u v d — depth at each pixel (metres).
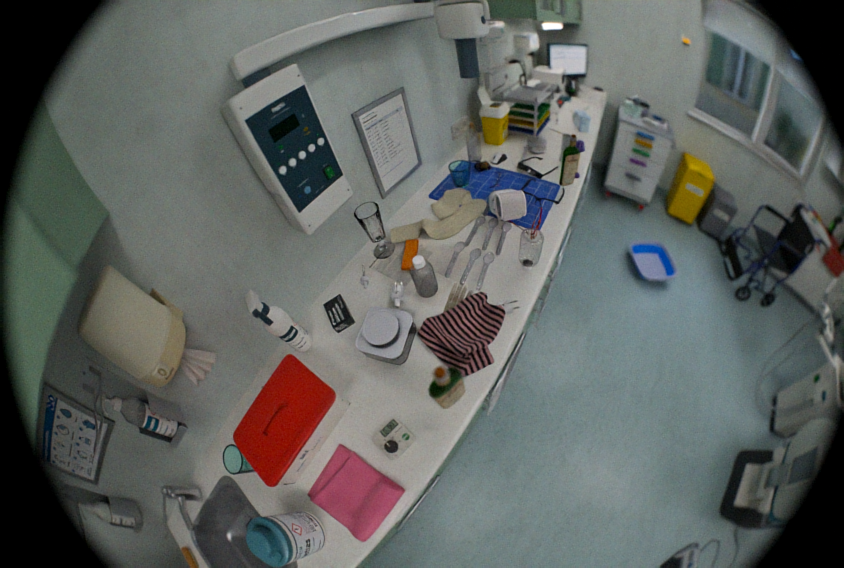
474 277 0.763
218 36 0.249
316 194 0.571
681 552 0.426
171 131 0.285
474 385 0.591
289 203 0.523
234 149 0.426
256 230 0.558
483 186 0.994
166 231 0.358
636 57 1.193
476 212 0.908
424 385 0.612
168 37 0.161
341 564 0.358
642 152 1.452
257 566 0.406
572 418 1.191
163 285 0.381
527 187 0.952
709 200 1.473
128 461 0.273
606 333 1.413
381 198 0.897
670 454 0.878
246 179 0.483
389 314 0.647
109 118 0.149
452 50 0.820
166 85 0.224
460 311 0.682
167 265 0.380
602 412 1.162
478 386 0.588
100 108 0.119
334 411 0.547
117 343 0.210
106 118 0.143
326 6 0.384
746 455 0.568
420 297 0.756
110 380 0.262
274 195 0.530
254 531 0.279
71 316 0.168
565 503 0.928
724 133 1.035
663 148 1.320
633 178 1.663
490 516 0.977
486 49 0.988
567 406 1.235
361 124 0.678
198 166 0.371
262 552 0.251
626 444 1.015
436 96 0.886
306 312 0.798
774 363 0.776
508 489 1.048
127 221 0.269
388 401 0.601
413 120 0.852
